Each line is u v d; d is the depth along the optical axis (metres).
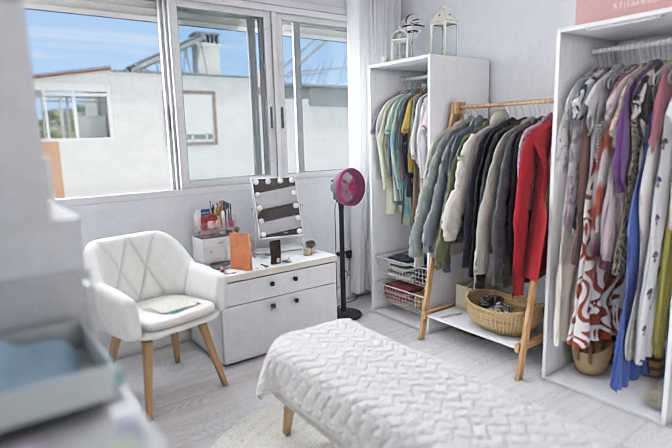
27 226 1.198
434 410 1.594
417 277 3.518
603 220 2.360
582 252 2.436
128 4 3.104
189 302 2.638
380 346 2.082
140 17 3.148
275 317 3.136
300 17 3.639
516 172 2.673
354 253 4.088
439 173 2.992
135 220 3.120
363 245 4.095
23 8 1.145
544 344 2.709
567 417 2.368
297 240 3.836
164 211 3.218
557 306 2.588
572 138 2.539
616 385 2.401
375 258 3.794
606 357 2.679
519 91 3.328
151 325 2.387
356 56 3.804
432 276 3.290
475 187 2.779
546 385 2.670
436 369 1.867
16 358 1.106
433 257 3.233
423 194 3.044
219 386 2.756
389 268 3.769
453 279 3.482
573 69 2.540
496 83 3.460
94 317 1.307
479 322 2.959
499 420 1.529
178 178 3.294
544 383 2.692
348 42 3.806
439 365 1.897
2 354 1.071
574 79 2.556
